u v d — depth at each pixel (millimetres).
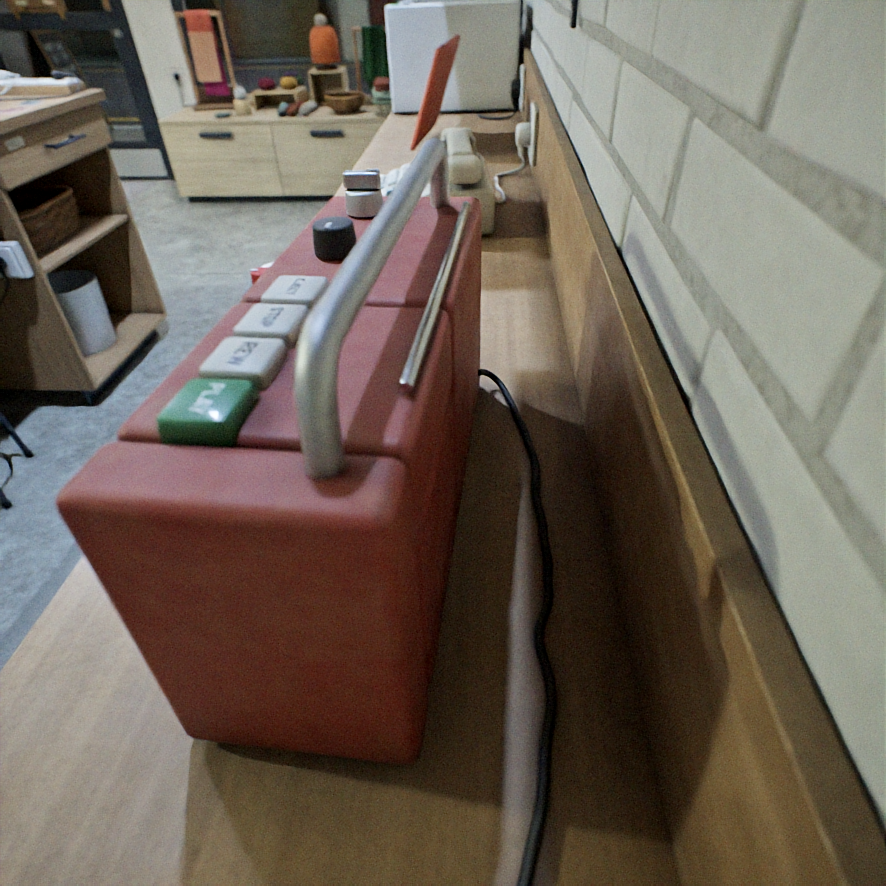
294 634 226
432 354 266
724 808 203
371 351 267
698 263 287
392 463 206
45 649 346
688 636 238
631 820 266
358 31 3839
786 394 204
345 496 193
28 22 4099
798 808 157
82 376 2090
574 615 349
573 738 294
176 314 2775
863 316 164
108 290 2519
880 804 151
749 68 234
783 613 197
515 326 634
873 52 159
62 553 1630
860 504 159
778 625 191
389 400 236
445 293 314
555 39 932
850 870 141
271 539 194
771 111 220
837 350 174
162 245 3505
